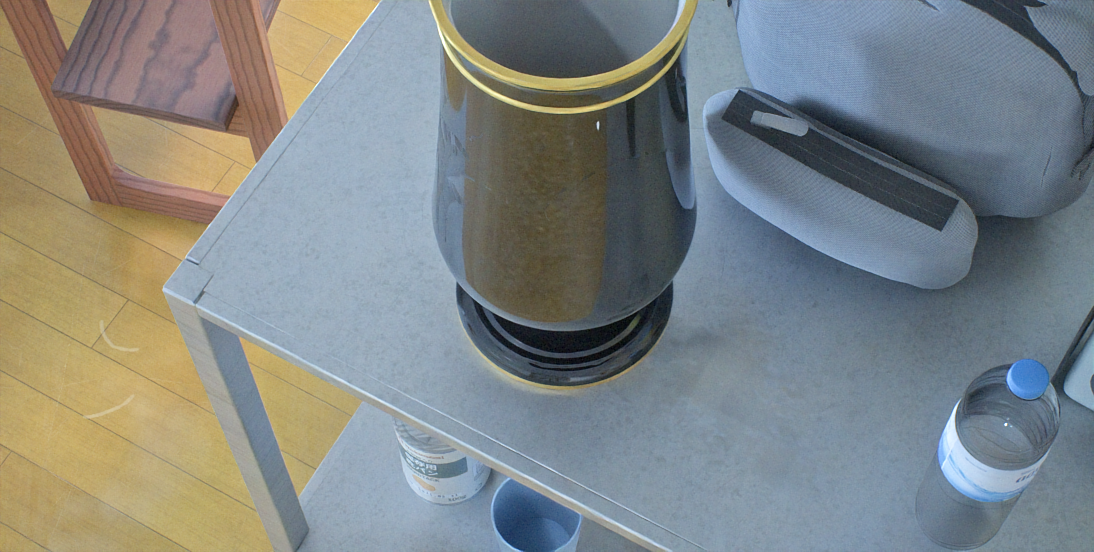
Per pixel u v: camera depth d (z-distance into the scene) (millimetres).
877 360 997
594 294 882
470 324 999
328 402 1982
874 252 967
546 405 986
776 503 954
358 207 1054
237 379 1132
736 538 944
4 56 2237
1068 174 945
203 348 1080
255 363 2009
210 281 1030
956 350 999
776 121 937
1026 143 897
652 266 888
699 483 960
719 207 1050
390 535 1403
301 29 2251
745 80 1097
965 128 896
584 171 797
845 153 936
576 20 886
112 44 1866
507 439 976
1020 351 998
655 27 849
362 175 1066
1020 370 795
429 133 1081
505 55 903
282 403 1982
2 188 2135
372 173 1067
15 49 2242
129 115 2187
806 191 950
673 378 993
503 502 1348
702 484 960
